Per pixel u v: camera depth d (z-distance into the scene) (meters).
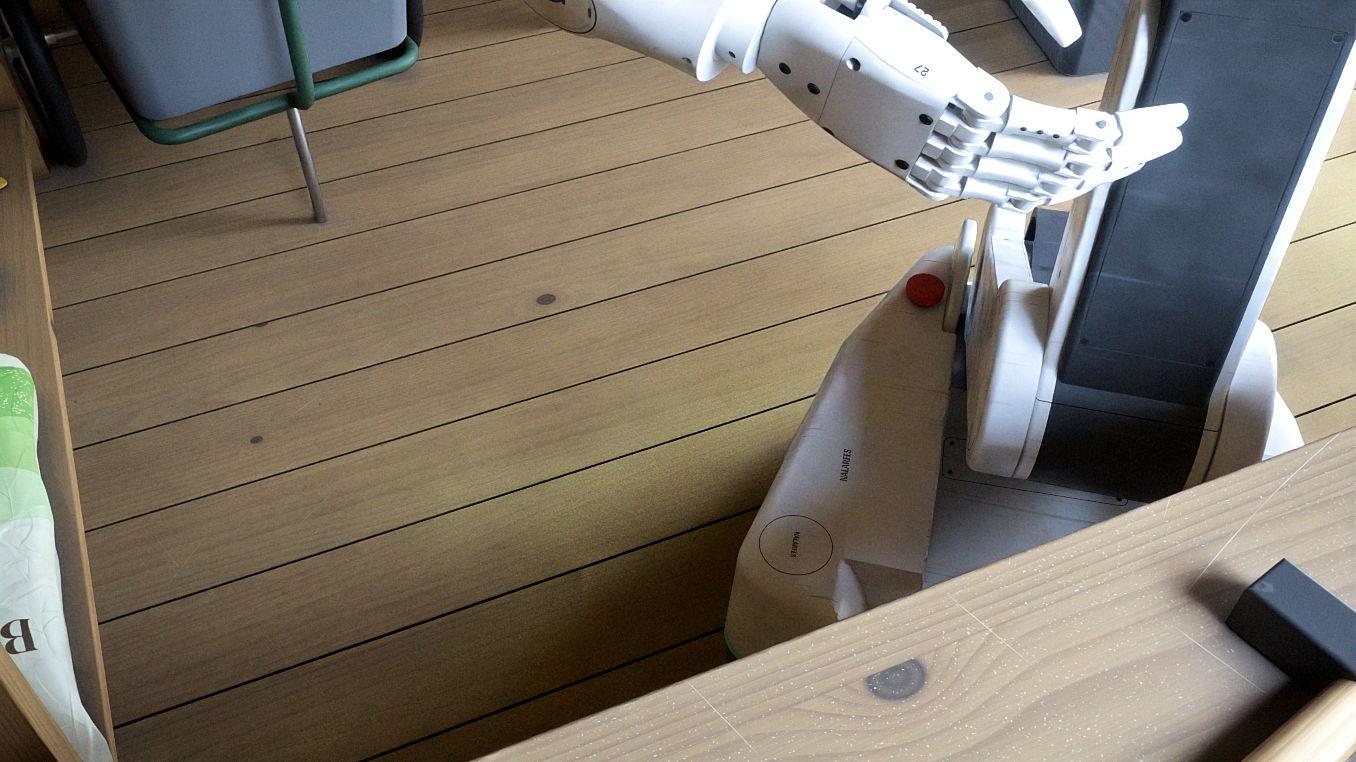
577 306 1.880
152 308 1.865
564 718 1.420
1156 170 0.817
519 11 2.444
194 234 1.981
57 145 2.126
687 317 1.867
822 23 0.501
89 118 2.187
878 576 1.109
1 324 1.641
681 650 1.482
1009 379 0.940
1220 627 0.481
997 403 0.944
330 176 2.085
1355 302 1.910
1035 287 0.982
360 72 1.869
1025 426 0.946
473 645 1.483
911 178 0.559
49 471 1.475
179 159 2.112
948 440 1.310
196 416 1.722
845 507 1.150
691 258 1.957
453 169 2.102
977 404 1.022
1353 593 0.492
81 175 2.079
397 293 1.894
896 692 0.460
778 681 0.463
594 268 1.938
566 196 2.057
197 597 1.523
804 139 2.171
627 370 1.796
